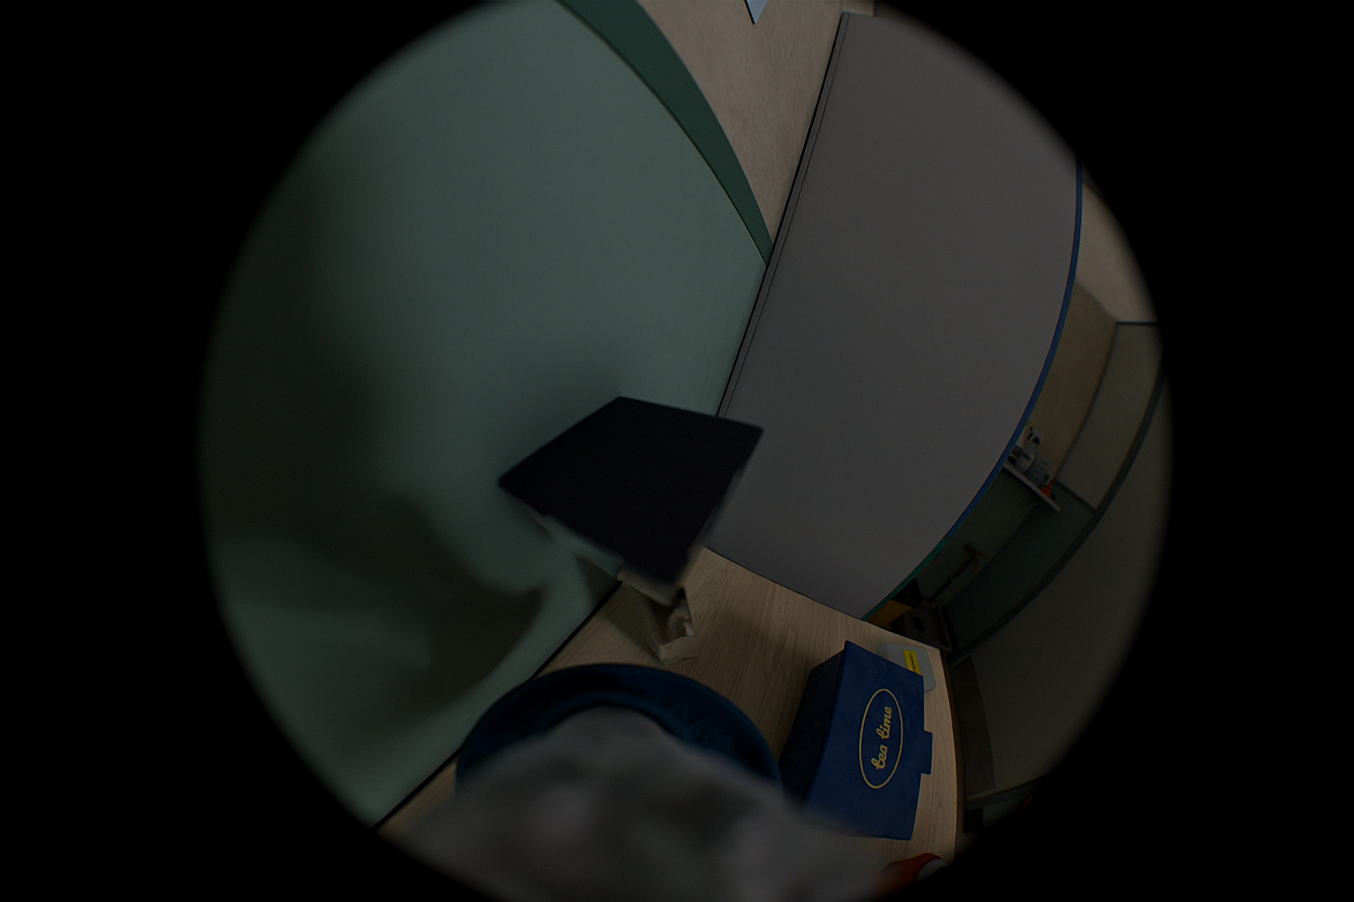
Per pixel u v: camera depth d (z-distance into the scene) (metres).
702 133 0.083
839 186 0.210
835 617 0.337
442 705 0.082
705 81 0.058
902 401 0.278
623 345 0.133
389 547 0.054
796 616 0.330
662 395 0.204
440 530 0.074
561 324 0.091
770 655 0.271
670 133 0.071
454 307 0.052
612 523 0.077
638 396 0.172
